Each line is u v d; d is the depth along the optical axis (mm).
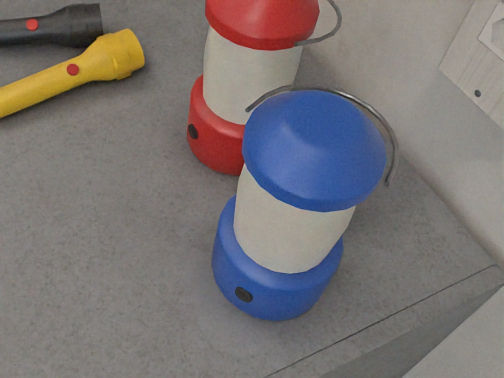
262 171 322
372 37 566
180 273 453
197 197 500
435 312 446
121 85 581
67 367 401
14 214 477
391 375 598
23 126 538
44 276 443
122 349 412
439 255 479
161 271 453
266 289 394
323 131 319
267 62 423
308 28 408
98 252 460
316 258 381
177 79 592
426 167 550
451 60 431
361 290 454
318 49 655
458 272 470
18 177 501
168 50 620
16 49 605
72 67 546
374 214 501
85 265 452
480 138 481
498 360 538
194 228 480
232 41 409
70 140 531
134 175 511
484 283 465
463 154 503
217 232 425
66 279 443
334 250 408
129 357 408
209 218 487
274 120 328
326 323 434
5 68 586
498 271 473
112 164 517
